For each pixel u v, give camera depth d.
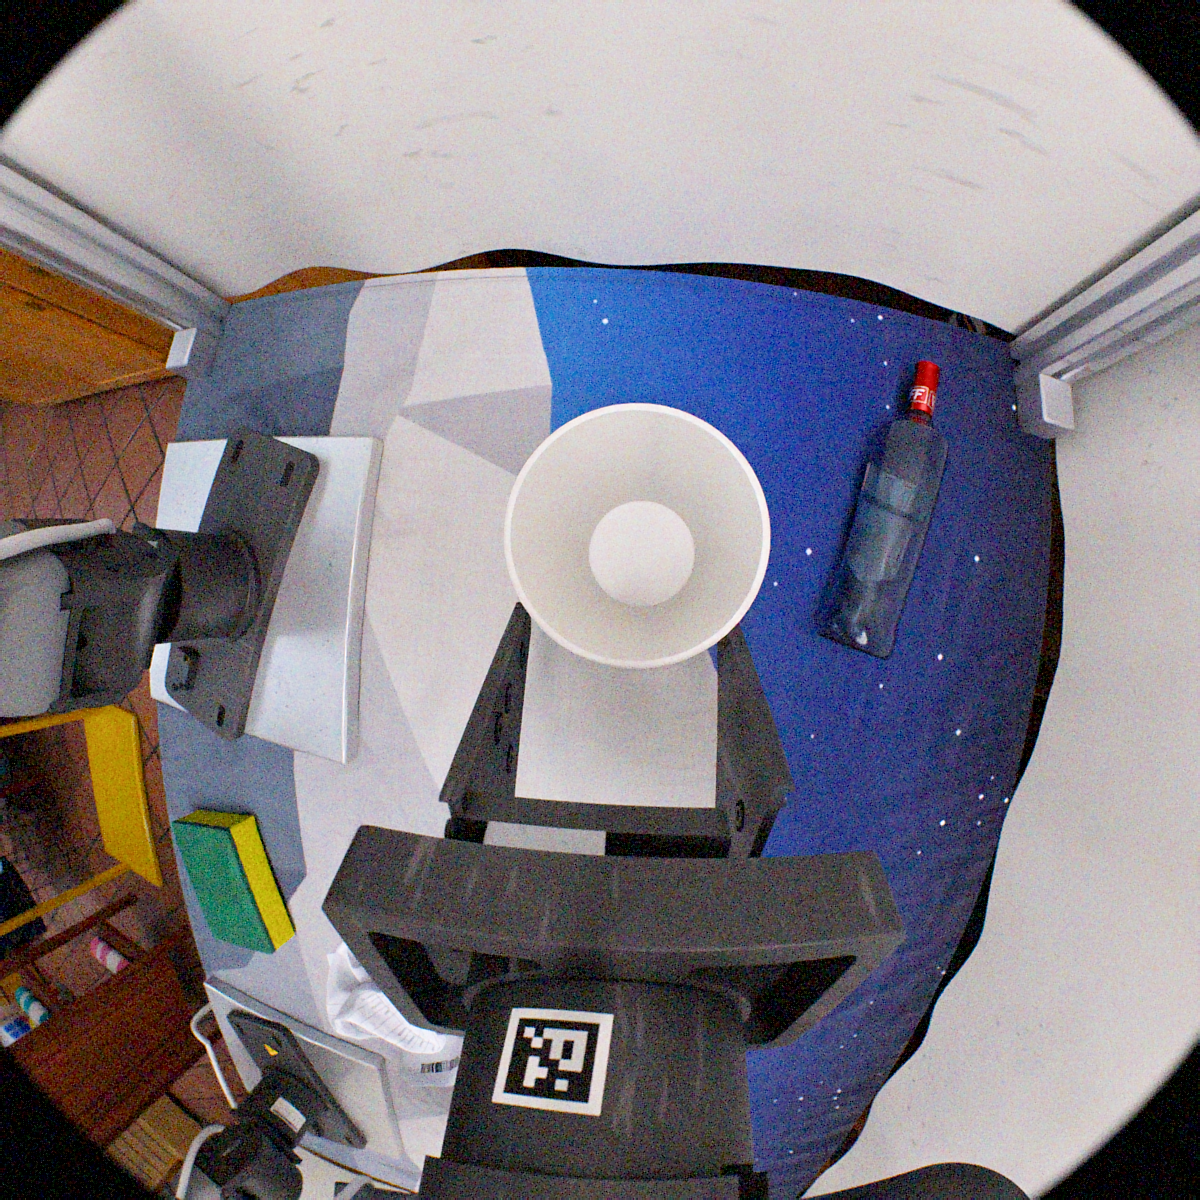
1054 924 0.167
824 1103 0.246
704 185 0.186
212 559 0.223
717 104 0.135
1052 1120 0.094
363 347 0.274
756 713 0.114
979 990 0.209
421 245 0.246
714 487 0.179
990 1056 0.164
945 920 0.239
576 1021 0.063
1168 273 0.098
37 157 0.088
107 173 0.126
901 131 0.129
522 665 0.150
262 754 0.284
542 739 0.264
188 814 0.295
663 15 0.095
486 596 0.267
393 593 0.272
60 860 1.237
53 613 0.110
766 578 0.252
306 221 0.218
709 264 0.951
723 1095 0.055
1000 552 0.237
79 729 1.174
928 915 0.241
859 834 0.247
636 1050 0.058
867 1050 0.243
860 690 0.247
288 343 0.280
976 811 0.238
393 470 0.272
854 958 0.069
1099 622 0.199
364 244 0.238
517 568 0.155
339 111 0.135
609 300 0.259
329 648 0.261
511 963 0.075
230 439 0.257
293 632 0.263
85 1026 0.588
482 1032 0.067
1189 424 0.123
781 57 0.107
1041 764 0.223
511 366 0.264
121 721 1.103
